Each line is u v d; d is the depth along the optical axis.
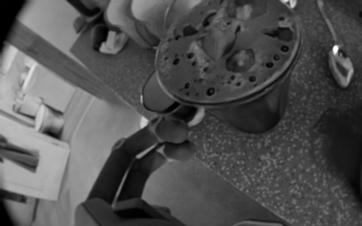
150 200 1.243
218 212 1.037
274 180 0.164
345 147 0.143
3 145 1.027
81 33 0.564
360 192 0.123
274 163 0.169
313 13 0.201
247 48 0.095
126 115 1.619
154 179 1.285
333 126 0.154
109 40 0.333
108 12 0.215
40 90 1.886
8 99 1.644
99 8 0.405
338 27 0.179
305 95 0.176
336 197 0.133
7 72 1.430
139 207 0.053
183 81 0.107
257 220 0.846
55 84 2.050
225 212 1.021
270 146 0.176
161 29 0.221
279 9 0.095
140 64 0.301
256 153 0.180
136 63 0.308
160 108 0.167
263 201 0.162
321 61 0.179
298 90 0.181
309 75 0.181
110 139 1.616
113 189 0.112
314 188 0.146
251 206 0.976
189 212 1.106
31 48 1.010
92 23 0.450
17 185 1.263
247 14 0.099
